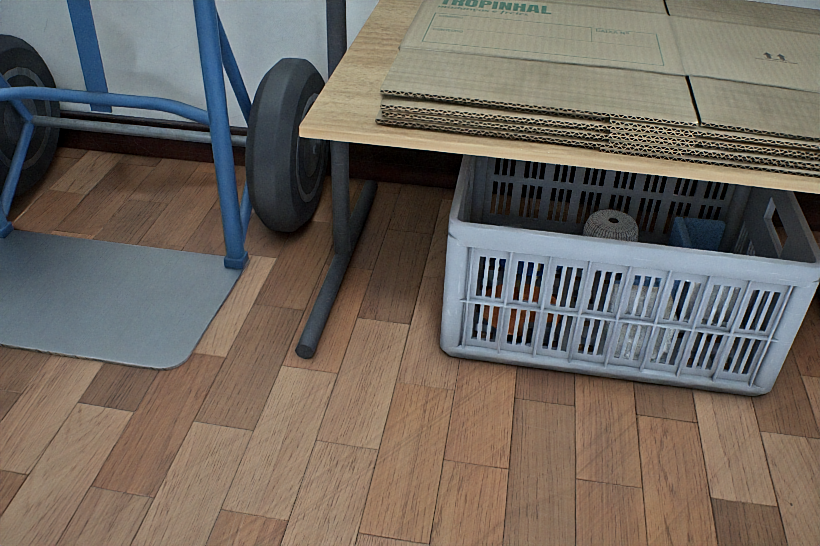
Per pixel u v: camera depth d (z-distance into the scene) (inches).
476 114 27.53
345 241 41.64
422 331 38.68
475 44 31.55
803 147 26.52
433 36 32.15
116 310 38.92
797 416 34.71
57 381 35.07
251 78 47.98
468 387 35.65
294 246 44.23
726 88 28.94
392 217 46.97
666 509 30.49
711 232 41.96
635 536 29.46
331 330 38.53
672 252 31.29
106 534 28.78
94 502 29.90
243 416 33.79
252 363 36.47
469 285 34.04
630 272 32.24
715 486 31.45
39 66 46.62
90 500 29.97
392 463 31.99
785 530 29.79
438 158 48.55
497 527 29.64
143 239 44.34
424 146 28.28
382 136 28.32
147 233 44.84
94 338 37.19
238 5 45.23
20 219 45.63
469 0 36.19
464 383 35.85
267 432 33.11
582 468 32.06
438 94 27.54
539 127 27.53
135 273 41.43
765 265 30.92
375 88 31.59
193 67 48.16
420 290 41.33
